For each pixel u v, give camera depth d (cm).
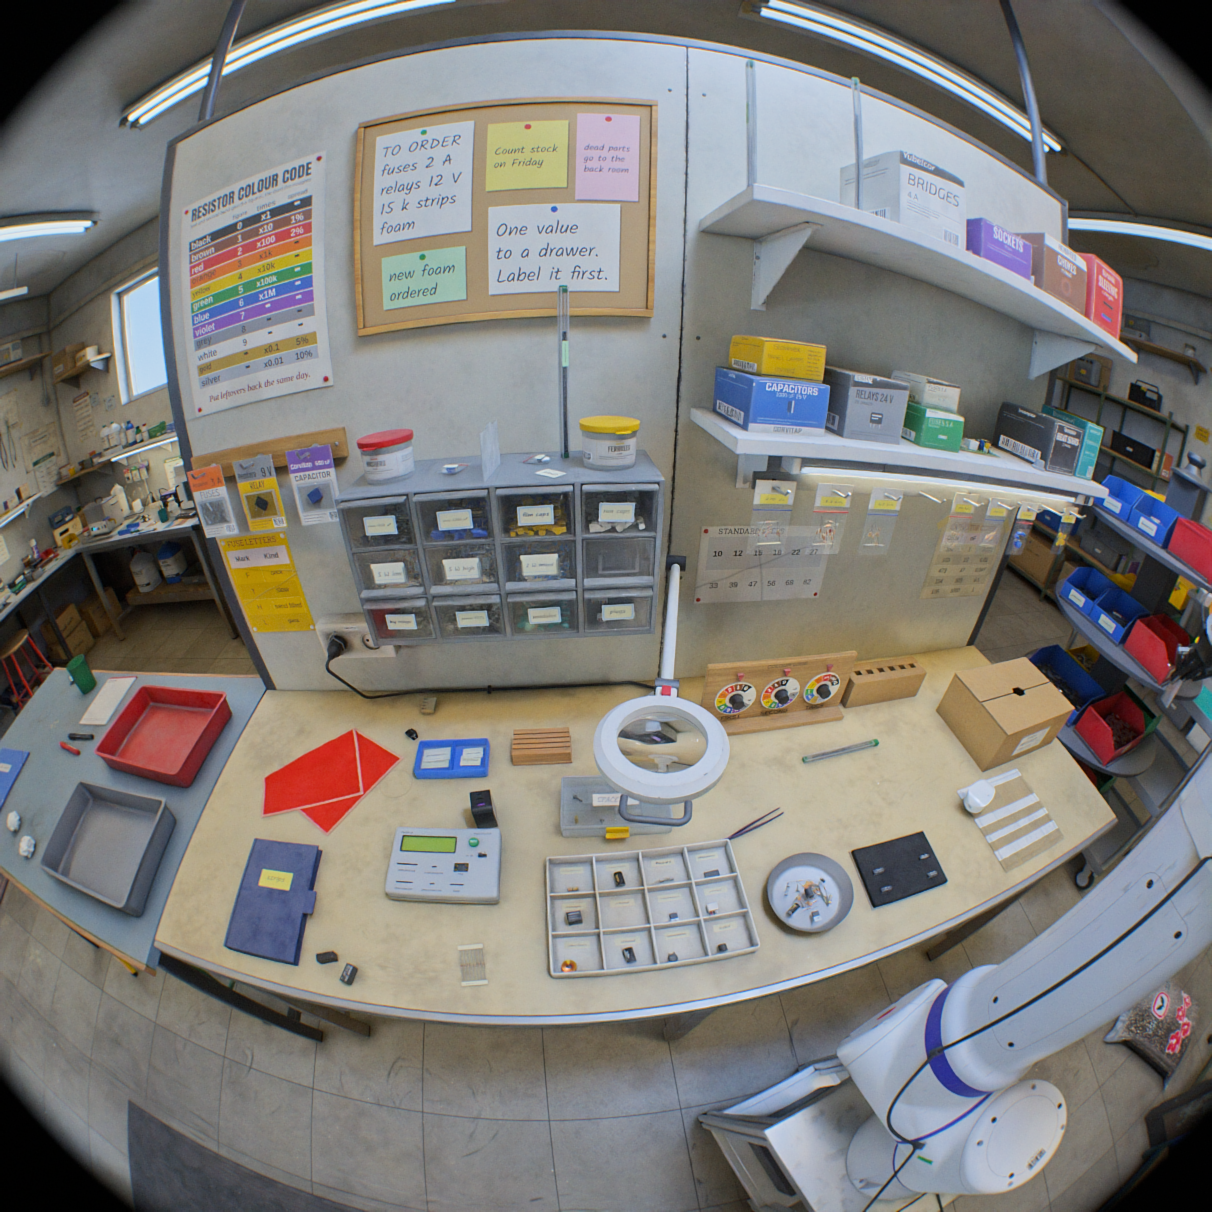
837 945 50.3
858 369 69.1
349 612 82.8
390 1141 54.9
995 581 98.0
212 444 61.2
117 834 51.9
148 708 82.7
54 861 37.2
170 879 49.7
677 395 69.7
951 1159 14.8
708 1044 88.7
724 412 62.8
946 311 63.2
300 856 56.8
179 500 200.7
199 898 46.3
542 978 48.1
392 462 58.3
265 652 85.1
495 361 63.7
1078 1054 47.9
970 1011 25.0
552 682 97.2
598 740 47.1
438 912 54.8
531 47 35.6
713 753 45.4
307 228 46.5
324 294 53.1
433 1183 46.3
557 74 39.3
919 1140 19.7
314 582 78.5
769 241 54.4
